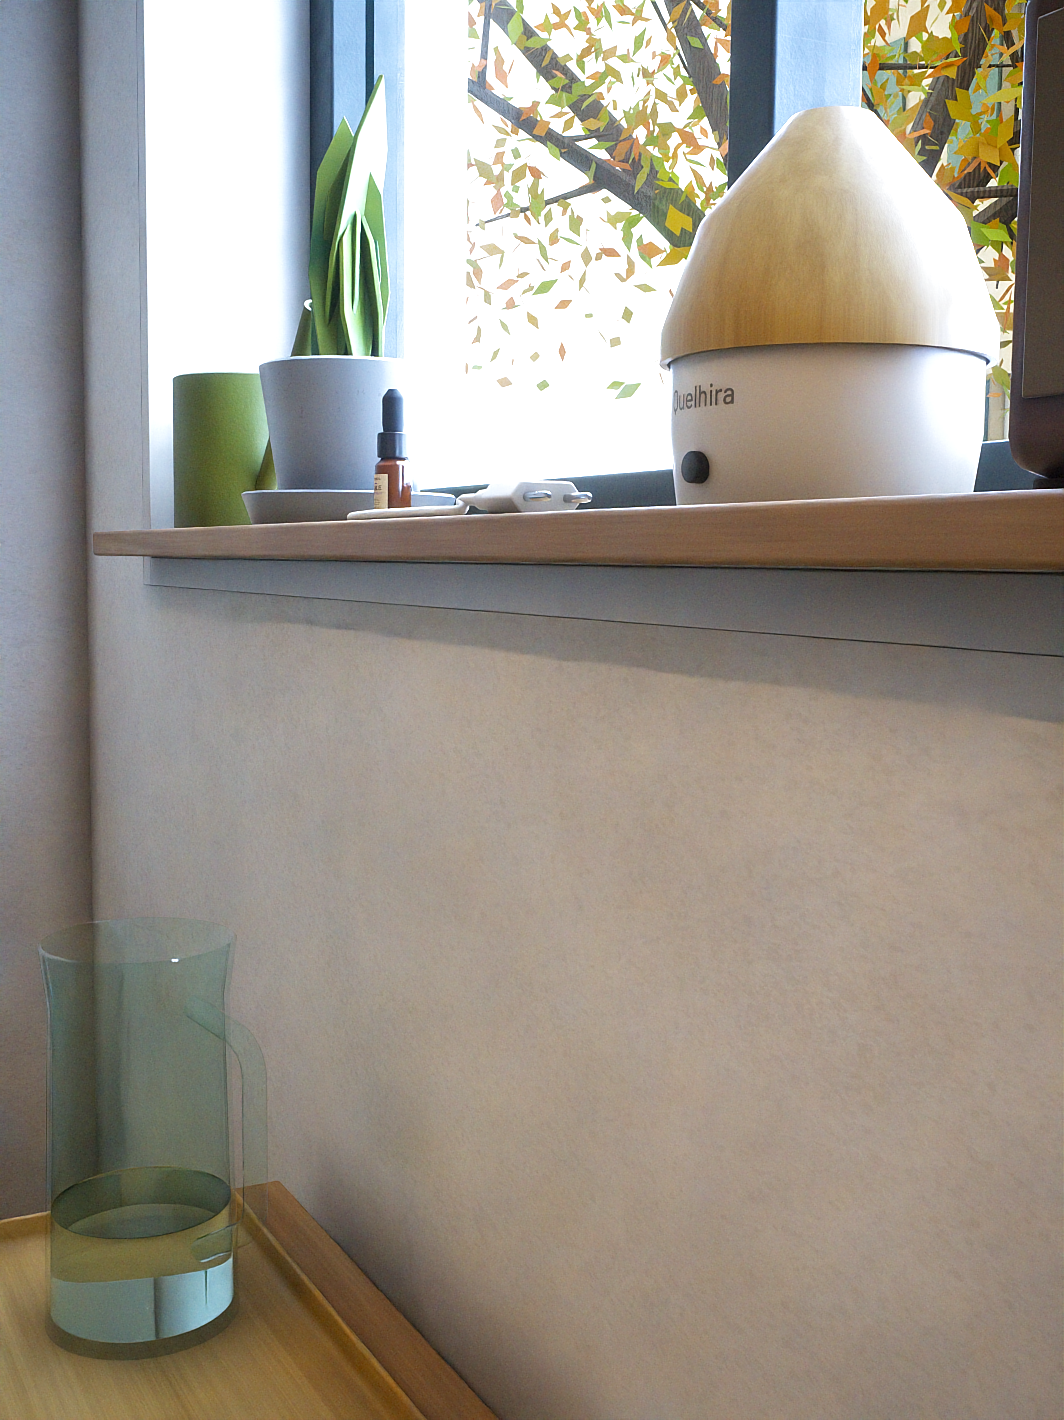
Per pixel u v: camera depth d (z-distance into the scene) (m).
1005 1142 0.467
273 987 1.076
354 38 1.315
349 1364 0.757
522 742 0.735
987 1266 0.476
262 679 1.073
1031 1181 0.459
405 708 0.856
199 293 1.327
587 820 0.683
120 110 1.363
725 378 0.558
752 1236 0.584
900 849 0.504
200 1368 0.758
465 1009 0.801
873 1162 0.521
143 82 1.292
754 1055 0.579
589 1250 0.695
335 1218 0.984
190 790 1.244
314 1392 0.737
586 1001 0.690
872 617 0.512
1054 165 0.422
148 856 1.371
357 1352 0.751
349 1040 0.950
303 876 1.013
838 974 0.534
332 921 0.969
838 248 0.539
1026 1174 0.460
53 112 1.493
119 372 1.400
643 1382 0.658
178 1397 0.731
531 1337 0.749
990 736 0.467
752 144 0.805
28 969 1.556
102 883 1.536
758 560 0.484
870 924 0.518
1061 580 0.440
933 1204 0.496
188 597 1.228
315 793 0.988
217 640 1.164
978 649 0.470
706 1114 0.609
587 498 0.635
